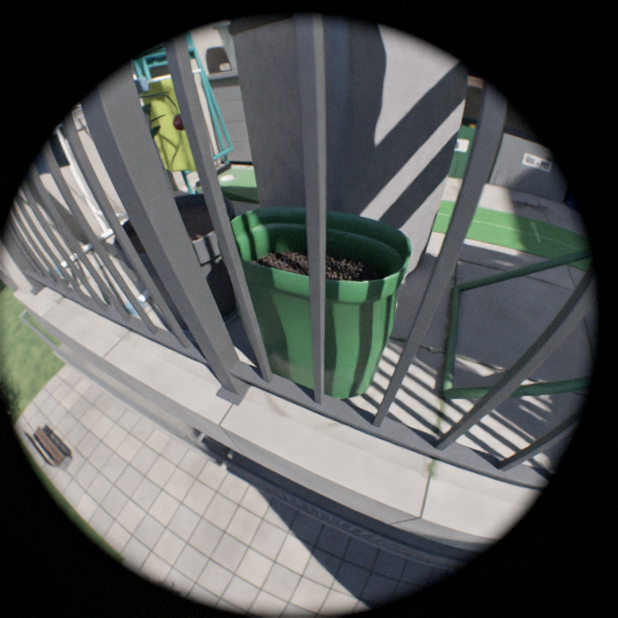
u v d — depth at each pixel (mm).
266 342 459
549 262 543
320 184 176
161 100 829
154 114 877
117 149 210
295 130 451
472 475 420
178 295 353
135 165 228
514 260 806
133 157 224
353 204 475
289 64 376
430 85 399
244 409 544
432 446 376
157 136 956
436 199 622
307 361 439
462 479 419
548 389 378
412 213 599
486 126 112
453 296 692
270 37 370
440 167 555
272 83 433
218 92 1326
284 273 315
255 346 390
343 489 460
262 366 431
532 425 461
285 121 461
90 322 759
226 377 510
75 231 1014
